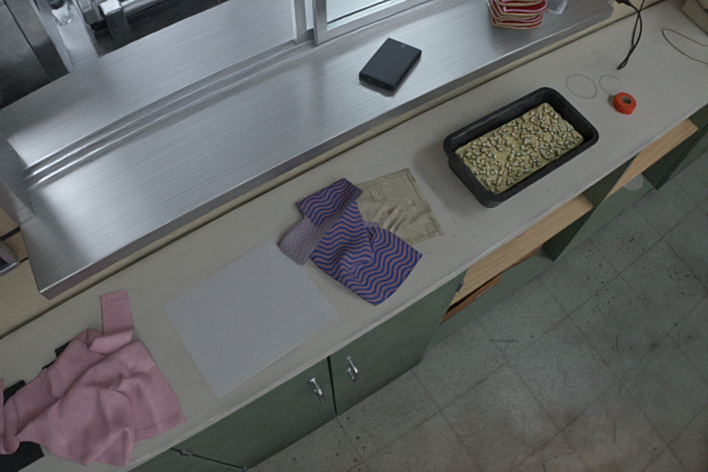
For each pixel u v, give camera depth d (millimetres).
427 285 922
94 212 704
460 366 1744
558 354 1758
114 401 794
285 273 932
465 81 851
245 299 907
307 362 856
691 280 1889
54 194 719
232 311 896
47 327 876
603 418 1643
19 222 692
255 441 1160
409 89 813
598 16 930
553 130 1036
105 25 1023
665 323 1804
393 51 839
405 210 994
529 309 1842
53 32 938
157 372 840
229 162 744
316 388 957
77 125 783
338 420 1658
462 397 1692
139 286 918
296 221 984
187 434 798
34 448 766
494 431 1635
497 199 932
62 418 780
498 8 862
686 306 1836
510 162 1000
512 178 986
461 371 1736
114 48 1014
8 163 681
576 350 1764
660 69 1208
